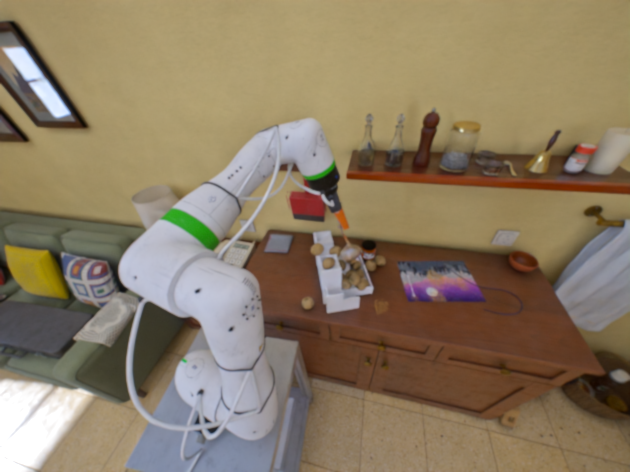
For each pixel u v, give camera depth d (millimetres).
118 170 1288
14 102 1138
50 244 1475
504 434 1254
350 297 936
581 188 655
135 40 839
